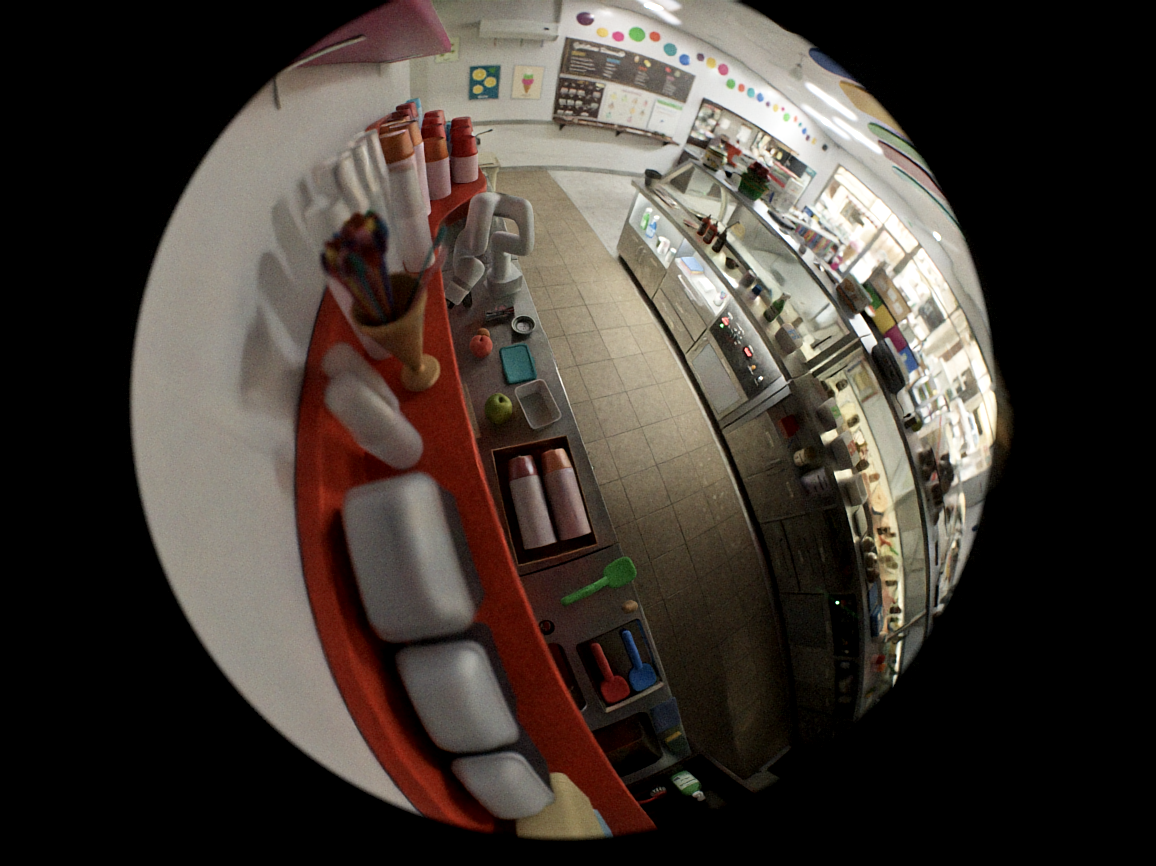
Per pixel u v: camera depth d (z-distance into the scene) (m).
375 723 0.127
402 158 0.429
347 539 0.270
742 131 3.403
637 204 2.341
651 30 1.613
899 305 2.600
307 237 0.307
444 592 0.225
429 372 0.466
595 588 0.745
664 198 2.017
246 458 0.166
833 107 1.287
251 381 0.190
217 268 0.118
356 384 0.421
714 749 0.914
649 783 0.363
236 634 0.065
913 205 1.712
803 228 3.527
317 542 0.218
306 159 0.240
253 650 0.072
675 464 2.002
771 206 3.084
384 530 0.228
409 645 0.232
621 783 0.185
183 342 0.085
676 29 1.525
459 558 0.282
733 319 1.723
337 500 0.278
